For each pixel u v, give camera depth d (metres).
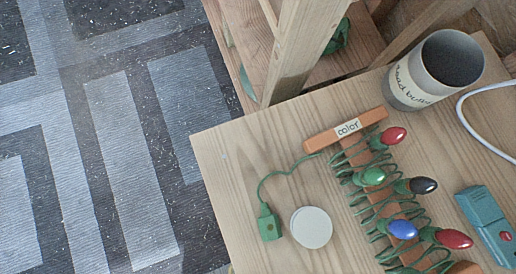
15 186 1.227
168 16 1.427
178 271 1.172
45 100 1.313
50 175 1.241
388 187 0.459
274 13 0.407
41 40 1.377
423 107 0.485
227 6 0.828
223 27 1.188
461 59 0.442
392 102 0.499
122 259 1.176
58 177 1.240
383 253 0.447
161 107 1.323
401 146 0.494
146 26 1.411
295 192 0.471
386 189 0.458
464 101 0.516
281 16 0.380
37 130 1.282
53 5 1.419
